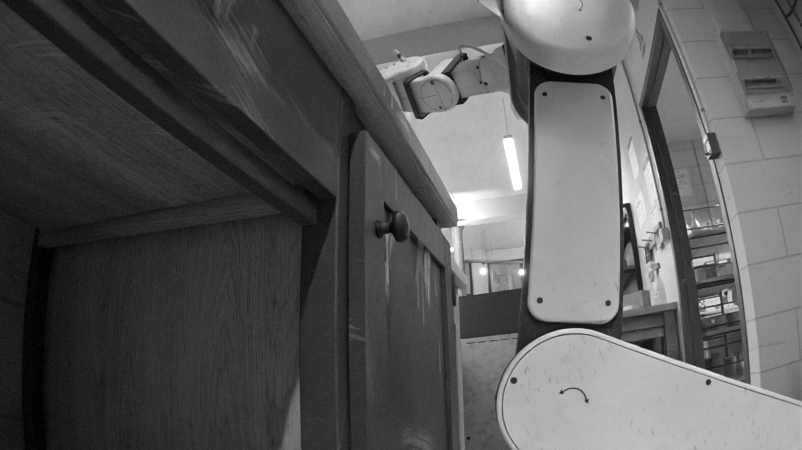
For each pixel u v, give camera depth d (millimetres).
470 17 3867
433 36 3923
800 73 1549
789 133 1497
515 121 5507
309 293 448
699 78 1693
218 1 294
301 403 413
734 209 1509
